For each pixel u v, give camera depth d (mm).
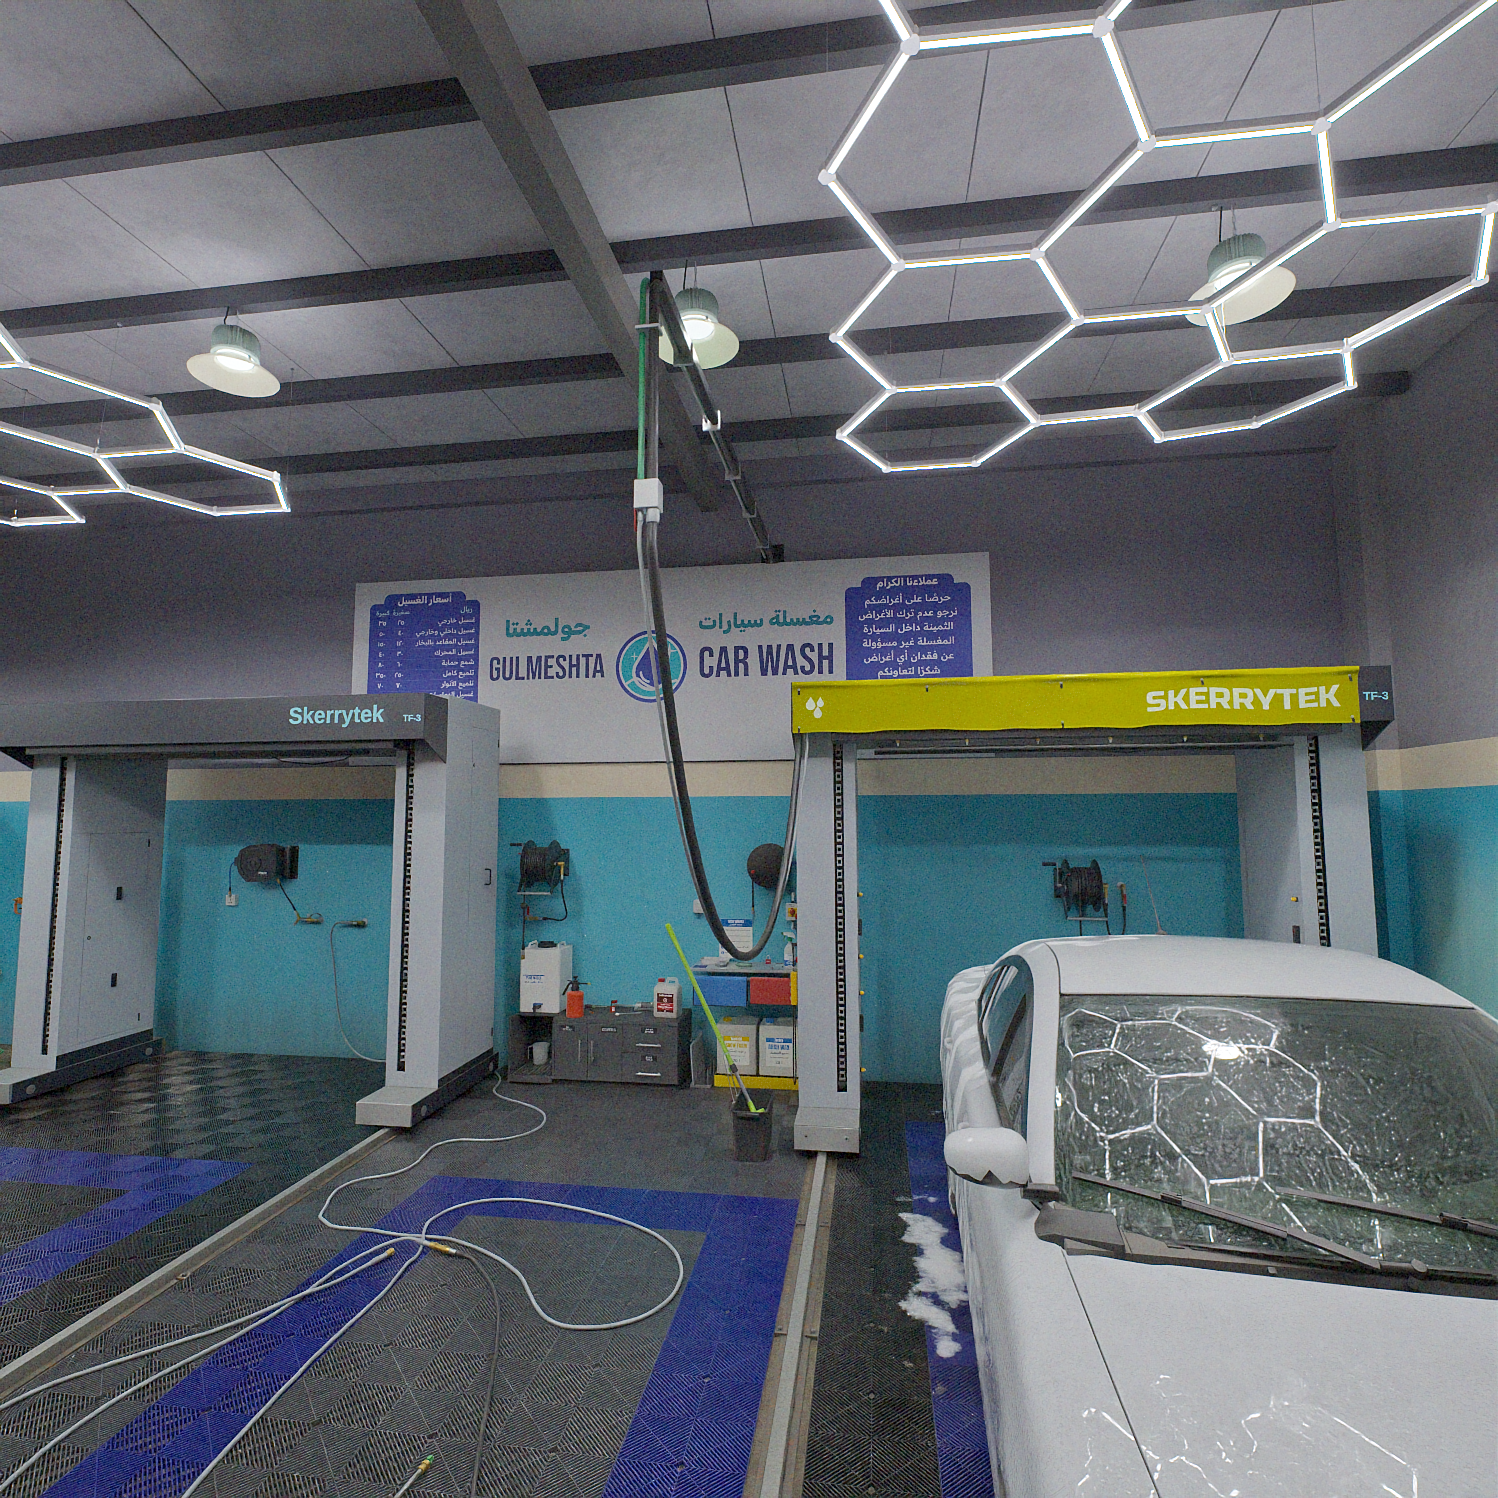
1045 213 3795
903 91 3268
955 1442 2584
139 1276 3539
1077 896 5739
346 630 7135
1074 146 3538
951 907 6180
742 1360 2979
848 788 5179
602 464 6692
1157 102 3321
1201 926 5908
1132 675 4677
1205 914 5911
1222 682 4615
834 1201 4217
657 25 2993
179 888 7170
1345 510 5872
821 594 6485
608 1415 2705
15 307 4624
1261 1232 1844
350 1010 6836
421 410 5801
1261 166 3649
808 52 2982
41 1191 4354
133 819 6507
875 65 3022
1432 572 5183
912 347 4831
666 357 4163
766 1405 2775
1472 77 3213
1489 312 4675
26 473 6832
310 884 6986
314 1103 5709
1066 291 3147
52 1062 5866
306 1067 6526
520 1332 3155
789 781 6444
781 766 6463
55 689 7531
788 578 6536
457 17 2576
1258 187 3660
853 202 2732
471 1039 5883
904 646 6352
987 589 6293
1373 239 4113
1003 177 3708
